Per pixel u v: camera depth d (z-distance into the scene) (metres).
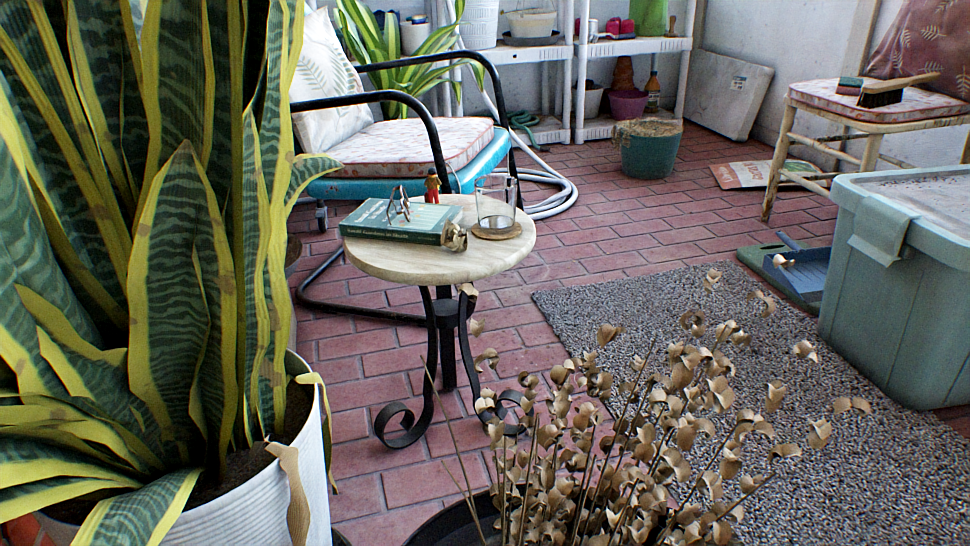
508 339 1.690
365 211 1.224
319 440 0.793
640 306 1.801
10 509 0.382
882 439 1.312
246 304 0.588
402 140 1.776
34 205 0.347
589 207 2.465
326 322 1.791
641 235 2.229
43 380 0.418
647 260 2.062
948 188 1.438
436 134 1.469
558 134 3.149
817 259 1.961
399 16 2.896
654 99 3.348
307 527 0.733
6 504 0.382
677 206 2.449
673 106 3.726
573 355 1.606
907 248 1.280
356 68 2.036
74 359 0.435
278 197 0.640
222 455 0.624
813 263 1.944
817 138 2.175
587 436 0.662
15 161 0.306
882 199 1.336
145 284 0.435
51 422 0.438
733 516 0.567
